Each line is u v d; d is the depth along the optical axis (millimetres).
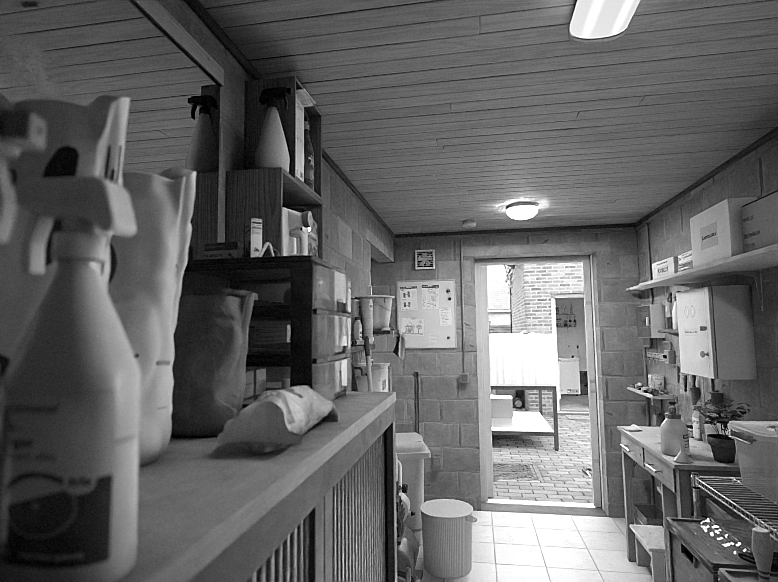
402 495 3025
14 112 245
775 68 1672
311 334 1035
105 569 317
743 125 2140
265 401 668
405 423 4274
